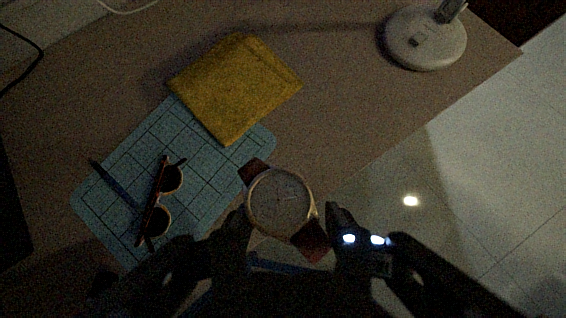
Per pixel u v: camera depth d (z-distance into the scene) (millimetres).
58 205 349
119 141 373
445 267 78
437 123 1116
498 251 941
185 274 98
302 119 362
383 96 363
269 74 381
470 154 1062
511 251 938
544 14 553
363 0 422
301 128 357
